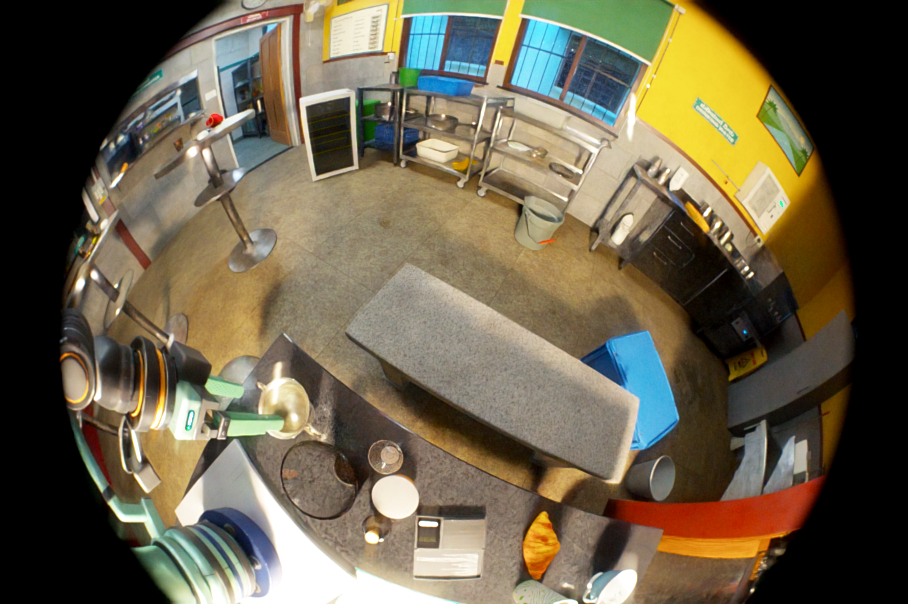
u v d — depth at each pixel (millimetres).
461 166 1938
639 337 1098
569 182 1446
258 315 1113
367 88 1364
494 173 1987
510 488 330
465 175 1831
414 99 1805
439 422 1051
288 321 1139
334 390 360
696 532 321
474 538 270
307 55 1206
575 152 1628
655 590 351
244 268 1212
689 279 1437
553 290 1563
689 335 1707
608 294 1670
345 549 233
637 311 1660
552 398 722
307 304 1210
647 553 251
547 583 235
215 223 1400
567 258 1768
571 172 1543
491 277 1516
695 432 1197
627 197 1335
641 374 984
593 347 1398
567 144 1607
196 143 390
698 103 569
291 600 132
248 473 241
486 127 1827
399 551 251
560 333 1402
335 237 1481
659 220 1333
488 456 1006
